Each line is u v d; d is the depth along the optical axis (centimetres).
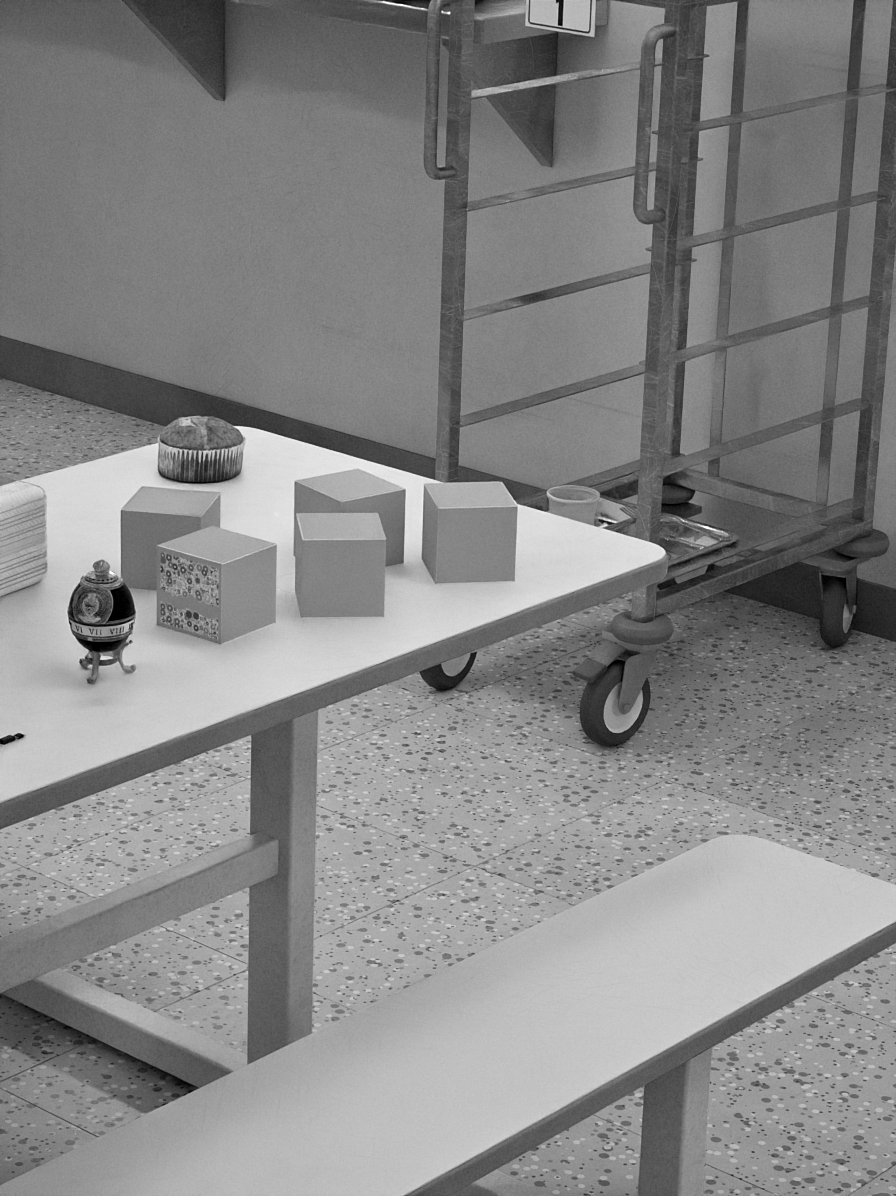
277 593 289.6
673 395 479.9
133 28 555.7
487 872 391.0
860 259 465.1
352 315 536.8
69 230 579.5
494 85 483.5
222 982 359.9
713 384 476.7
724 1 403.2
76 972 361.1
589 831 404.2
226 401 561.3
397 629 281.4
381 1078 257.7
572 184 446.6
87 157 571.6
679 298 474.7
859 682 459.0
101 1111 330.4
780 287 476.0
